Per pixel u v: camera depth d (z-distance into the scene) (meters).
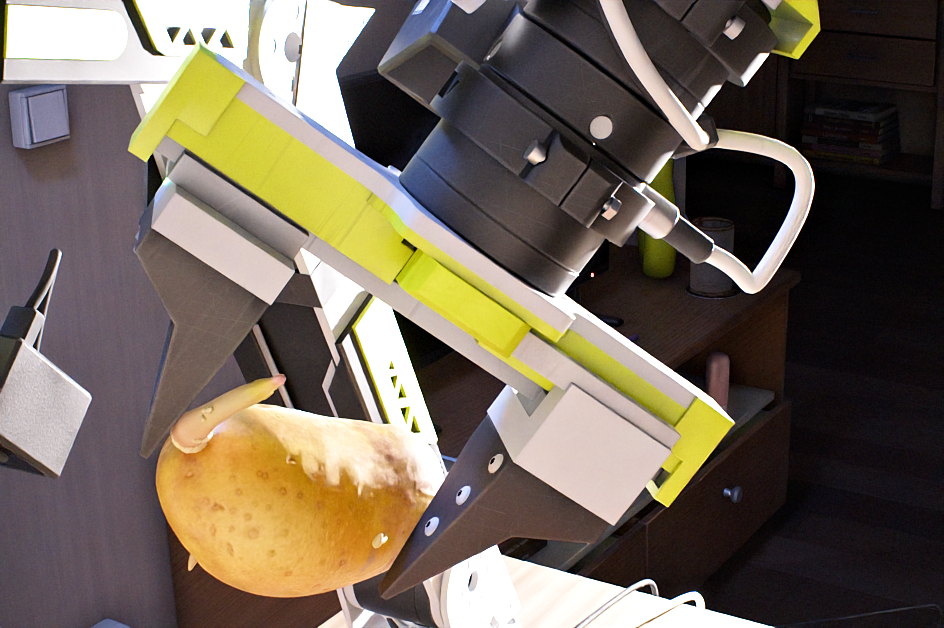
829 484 3.077
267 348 0.663
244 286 0.387
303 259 0.607
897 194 5.417
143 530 1.955
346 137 0.612
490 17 0.471
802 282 4.399
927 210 5.199
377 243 0.402
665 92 0.378
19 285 1.701
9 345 0.465
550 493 0.427
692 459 0.441
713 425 0.439
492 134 0.383
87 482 1.851
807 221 5.053
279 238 0.395
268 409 0.438
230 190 0.388
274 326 0.654
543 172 0.375
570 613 1.016
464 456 0.450
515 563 1.085
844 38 5.199
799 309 4.159
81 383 1.814
